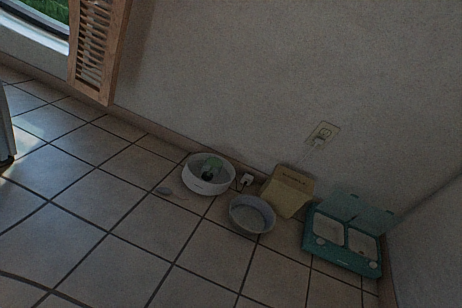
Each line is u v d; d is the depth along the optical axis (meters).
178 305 0.649
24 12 1.100
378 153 0.935
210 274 0.747
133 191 0.881
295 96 0.902
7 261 0.592
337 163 1.004
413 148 0.888
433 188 0.948
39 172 0.803
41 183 0.776
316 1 0.726
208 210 0.931
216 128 1.068
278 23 0.789
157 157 1.053
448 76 0.735
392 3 0.678
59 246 0.654
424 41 0.705
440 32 0.686
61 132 0.974
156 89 1.043
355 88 0.834
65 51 1.018
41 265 0.604
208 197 0.978
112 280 0.639
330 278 0.881
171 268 0.722
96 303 0.584
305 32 0.783
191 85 0.990
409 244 0.924
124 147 1.033
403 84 0.785
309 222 1.002
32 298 0.556
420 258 0.840
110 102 0.963
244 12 0.797
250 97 0.950
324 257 0.933
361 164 0.979
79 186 0.821
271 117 0.971
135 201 0.853
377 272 0.910
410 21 0.689
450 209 0.841
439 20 0.675
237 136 1.061
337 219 1.058
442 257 0.771
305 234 0.971
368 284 0.914
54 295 0.569
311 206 1.080
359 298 0.852
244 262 0.817
